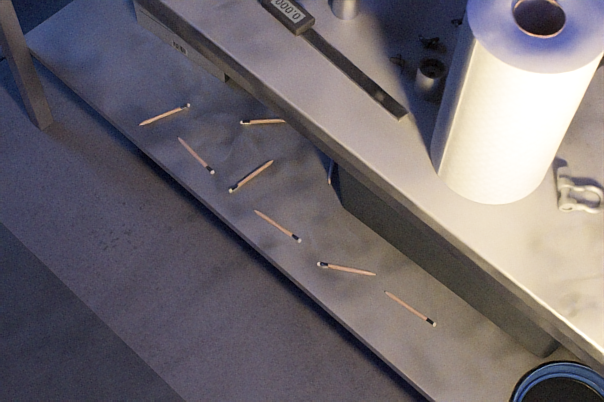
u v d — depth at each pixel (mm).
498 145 929
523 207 1027
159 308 1877
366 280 1646
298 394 1803
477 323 1615
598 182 1044
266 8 1132
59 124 2072
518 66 828
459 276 1565
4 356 1821
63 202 1982
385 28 1136
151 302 1883
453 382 1565
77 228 1954
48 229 1951
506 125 899
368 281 1645
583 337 960
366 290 1637
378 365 1835
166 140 1768
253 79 1107
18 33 1806
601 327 964
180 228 1962
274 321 1871
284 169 1746
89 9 1908
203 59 1819
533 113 877
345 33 1131
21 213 1967
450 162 1000
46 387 1795
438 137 1007
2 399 1781
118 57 1854
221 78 1826
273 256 1662
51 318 1860
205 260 1929
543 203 1030
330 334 1862
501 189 998
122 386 1800
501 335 1606
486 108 892
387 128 1069
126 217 1970
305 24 1117
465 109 918
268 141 1774
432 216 1019
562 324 972
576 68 829
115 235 1949
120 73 1836
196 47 1222
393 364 1577
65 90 2114
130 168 2025
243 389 1805
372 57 1115
